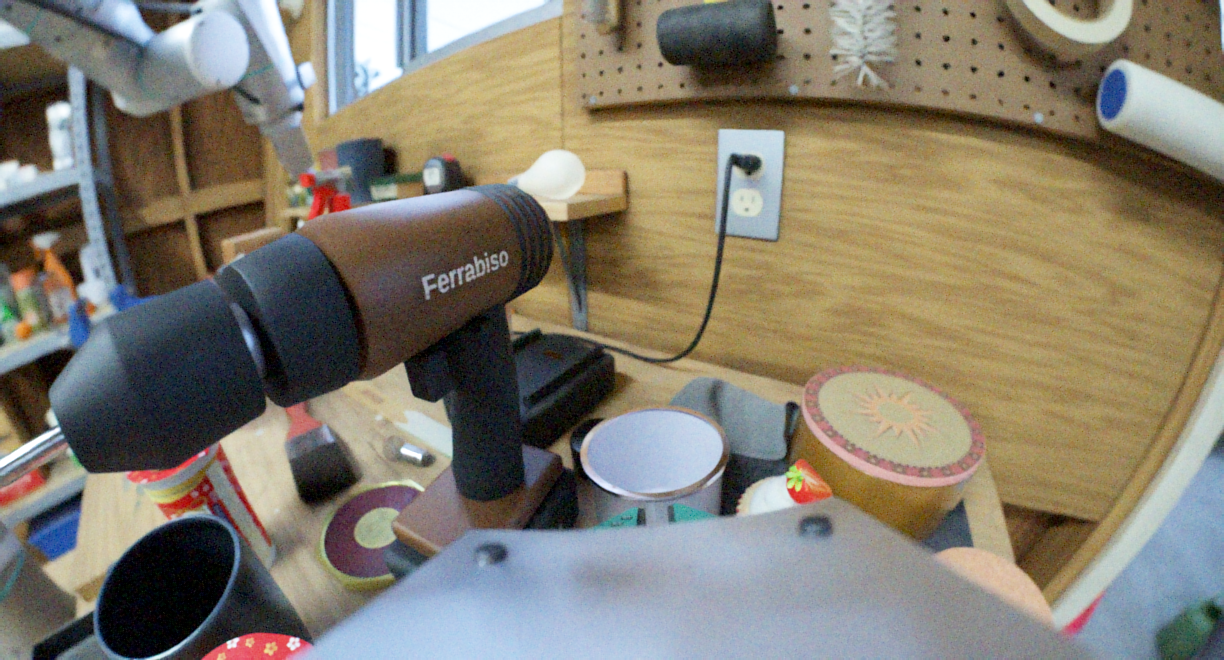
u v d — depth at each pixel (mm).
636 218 474
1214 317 126
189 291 65
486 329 158
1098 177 189
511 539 70
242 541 114
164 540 102
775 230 385
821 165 342
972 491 242
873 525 52
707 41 281
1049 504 279
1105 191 188
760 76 321
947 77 232
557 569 56
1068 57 161
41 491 369
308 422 328
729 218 407
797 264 388
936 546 201
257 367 82
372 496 259
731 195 398
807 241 375
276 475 271
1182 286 150
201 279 1083
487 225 152
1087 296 223
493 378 183
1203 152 84
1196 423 143
